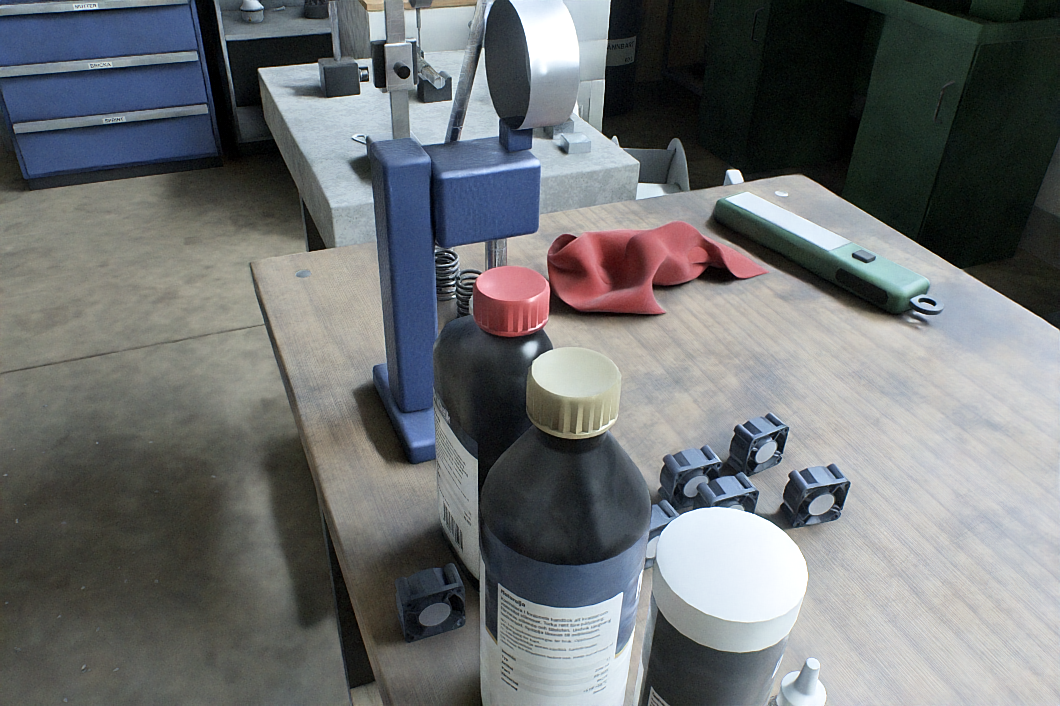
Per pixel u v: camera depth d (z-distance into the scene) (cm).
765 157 348.7
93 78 302.5
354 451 69.7
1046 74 254.0
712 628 28.8
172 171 334.9
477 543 54.1
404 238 61.4
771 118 339.3
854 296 92.5
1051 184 286.3
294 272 93.4
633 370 80.1
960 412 76.2
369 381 77.5
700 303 90.4
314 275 93.0
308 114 140.0
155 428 209.3
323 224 120.6
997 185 272.3
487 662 46.4
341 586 118.6
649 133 385.6
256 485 194.1
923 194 264.6
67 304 254.6
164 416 213.2
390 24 109.4
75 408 214.8
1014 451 72.0
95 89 304.6
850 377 80.1
